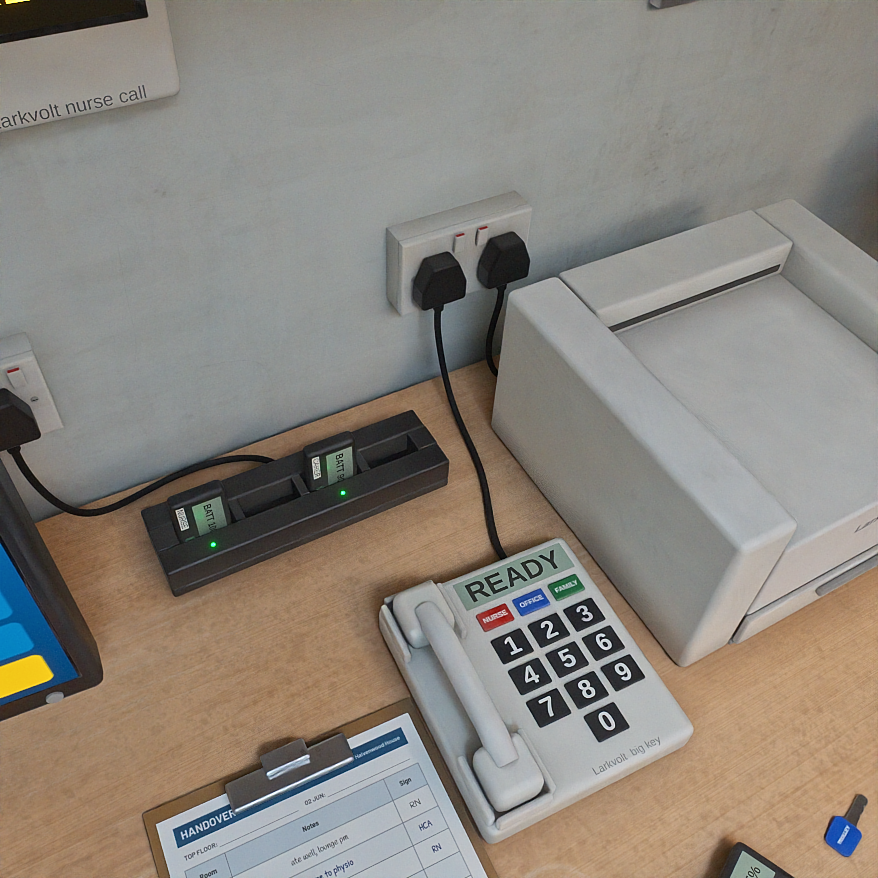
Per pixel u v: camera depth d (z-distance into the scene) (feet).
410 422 2.935
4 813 2.185
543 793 2.161
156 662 2.470
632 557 2.525
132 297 2.465
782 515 2.125
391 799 2.237
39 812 2.191
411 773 2.282
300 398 3.098
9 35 1.751
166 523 2.626
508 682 2.351
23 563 1.695
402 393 3.204
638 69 2.823
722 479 2.191
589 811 2.252
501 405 2.949
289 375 2.992
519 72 2.596
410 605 2.380
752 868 2.114
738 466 2.221
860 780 2.335
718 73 3.019
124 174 2.204
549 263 3.268
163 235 2.379
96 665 2.065
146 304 2.505
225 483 2.733
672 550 2.325
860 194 4.034
